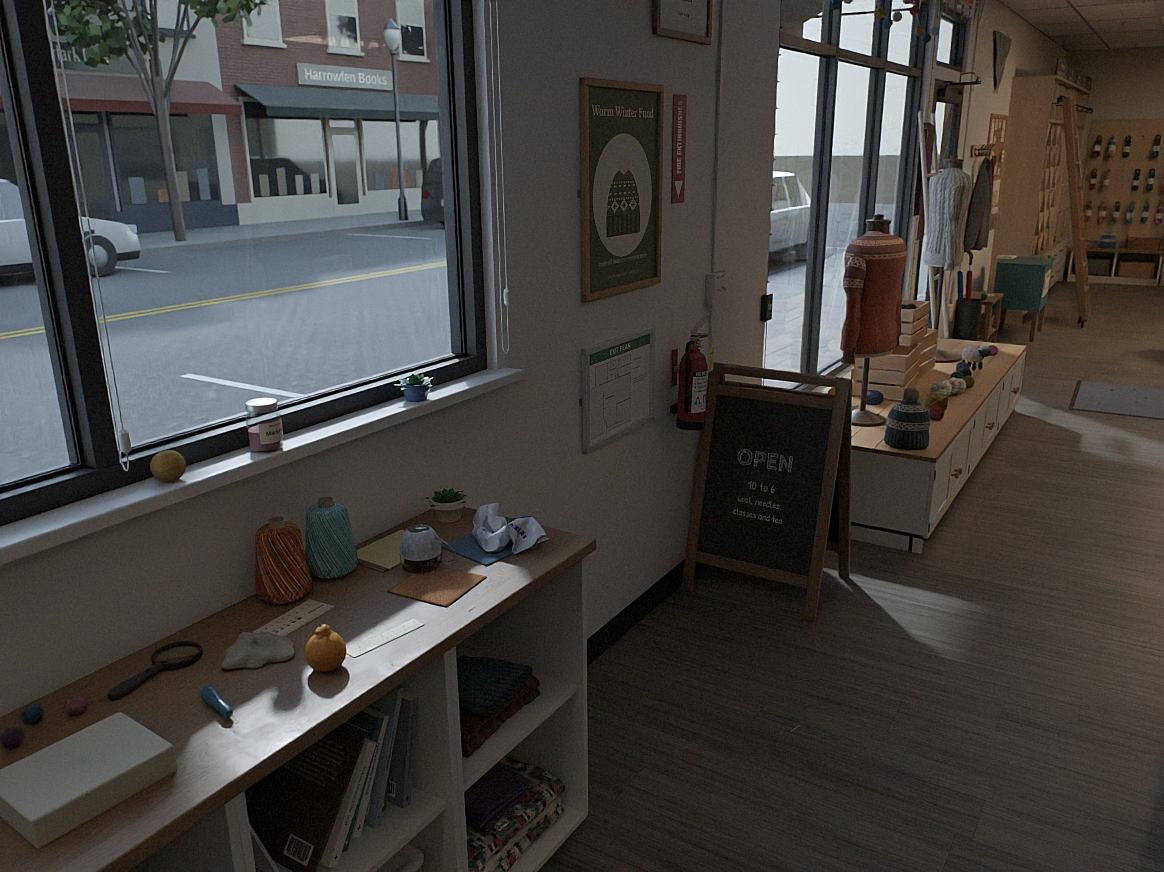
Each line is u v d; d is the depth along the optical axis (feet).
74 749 4.412
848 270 13.580
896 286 13.974
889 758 8.992
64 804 4.047
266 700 5.051
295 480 6.515
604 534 10.536
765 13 12.118
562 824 7.743
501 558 6.751
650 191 10.163
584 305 9.421
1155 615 11.658
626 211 9.788
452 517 7.413
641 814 8.270
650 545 11.616
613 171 9.443
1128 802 8.362
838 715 9.678
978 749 9.113
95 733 4.532
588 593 10.427
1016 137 29.000
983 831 8.027
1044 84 28.235
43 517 5.061
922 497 13.244
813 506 11.516
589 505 10.139
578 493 9.897
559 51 8.394
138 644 5.652
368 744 5.731
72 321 5.125
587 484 10.031
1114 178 38.908
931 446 13.507
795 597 12.211
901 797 8.454
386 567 6.606
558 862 7.725
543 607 7.510
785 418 11.657
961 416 14.978
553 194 8.657
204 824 4.677
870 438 13.902
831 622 11.563
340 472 6.873
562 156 8.687
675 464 11.881
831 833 8.020
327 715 4.912
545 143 8.427
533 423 8.958
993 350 19.179
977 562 13.180
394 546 6.954
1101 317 31.517
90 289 5.185
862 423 14.492
